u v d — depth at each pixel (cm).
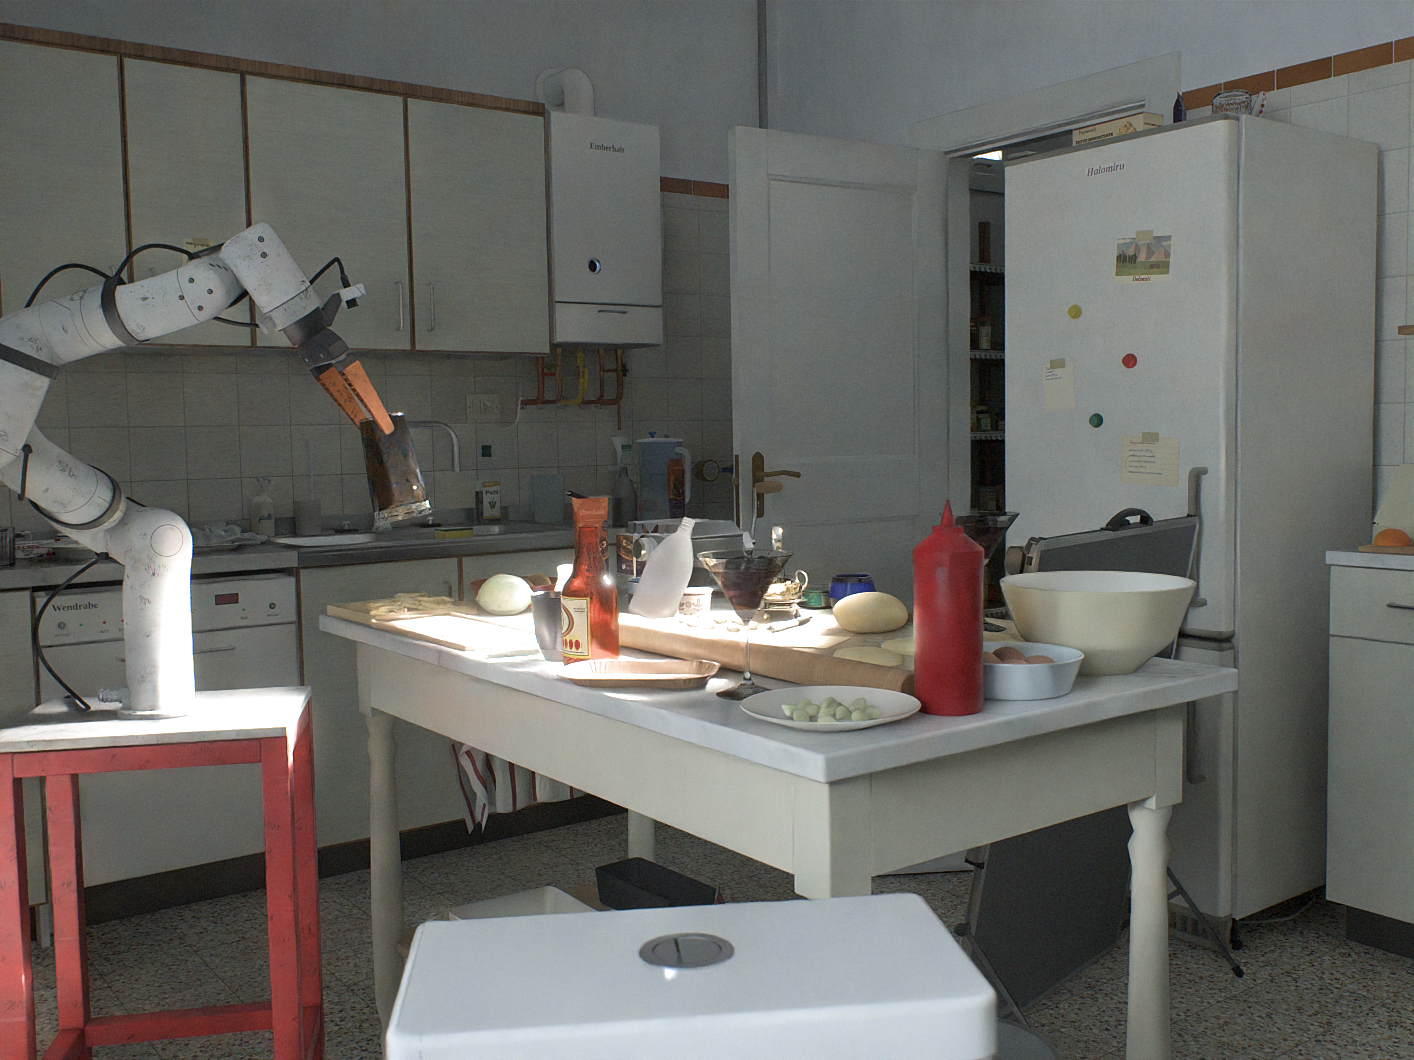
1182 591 167.4
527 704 192.3
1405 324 318.6
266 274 179.4
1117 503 301.7
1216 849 286.3
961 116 424.7
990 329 539.9
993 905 243.0
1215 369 280.2
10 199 319.5
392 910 244.4
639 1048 72.1
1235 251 279.0
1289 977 280.5
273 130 355.7
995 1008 75.2
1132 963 179.0
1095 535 241.6
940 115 432.5
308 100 360.9
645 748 167.8
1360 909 297.5
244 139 351.2
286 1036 197.9
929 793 148.9
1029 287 318.5
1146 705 163.6
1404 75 315.6
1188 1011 265.2
